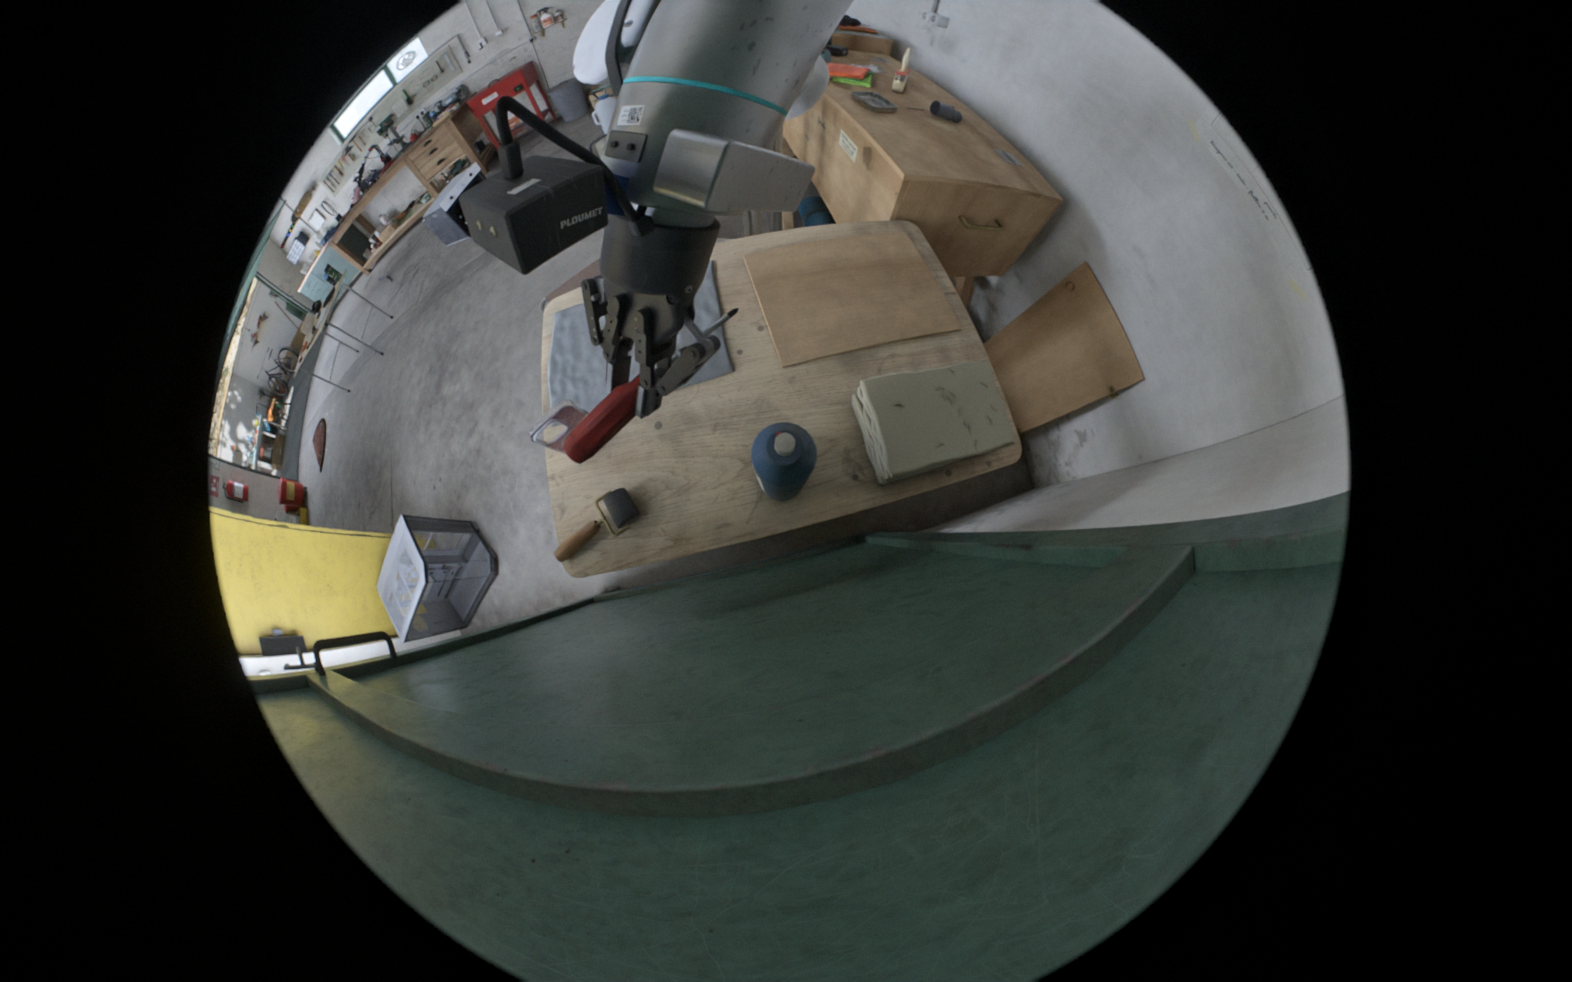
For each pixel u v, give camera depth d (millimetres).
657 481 521
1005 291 1061
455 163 1528
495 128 1471
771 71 91
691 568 1180
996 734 94
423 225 1600
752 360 551
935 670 140
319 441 1247
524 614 1138
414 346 1350
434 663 316
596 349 552
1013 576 271
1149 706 55
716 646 334
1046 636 123
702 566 1182
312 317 665
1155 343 513
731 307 567
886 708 122
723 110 105
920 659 190
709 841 74
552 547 1184
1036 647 119
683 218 164
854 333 554
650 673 277
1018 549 307
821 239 594
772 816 86
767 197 154
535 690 242
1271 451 137
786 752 108
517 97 1264
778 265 576
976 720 95
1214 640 50
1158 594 100
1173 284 380
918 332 556
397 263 1531
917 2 359
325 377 1375
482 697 212
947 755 93
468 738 108
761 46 76
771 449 320
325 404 1321
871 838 65
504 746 110
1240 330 218
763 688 210
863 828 71
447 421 1266
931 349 558
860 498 518
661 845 71
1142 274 468
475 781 83
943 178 499
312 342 646
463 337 1341
